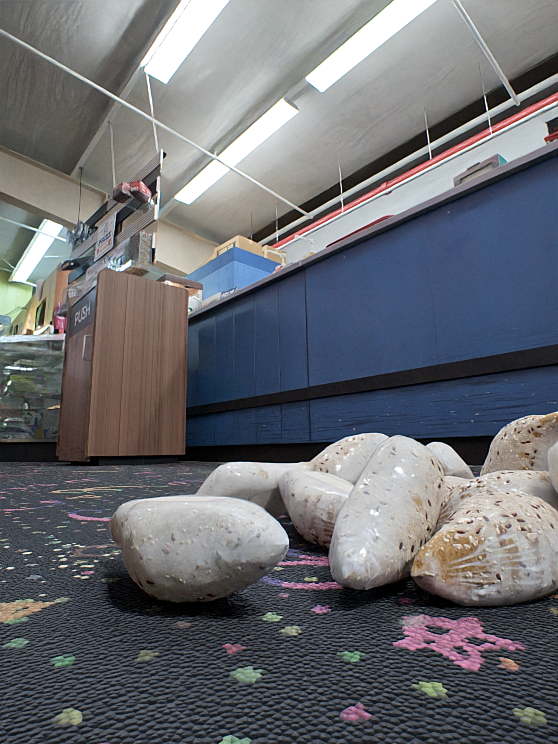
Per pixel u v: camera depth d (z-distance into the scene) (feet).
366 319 5.765
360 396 5.690
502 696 0.375
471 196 4.811
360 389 5.648
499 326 4.417
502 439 1.246
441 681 0.407
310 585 0.724
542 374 4.051
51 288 18.334
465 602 0.584
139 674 0.433
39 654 0.473
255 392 7.460
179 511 0.601
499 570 0.588
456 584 0.594
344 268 6.176
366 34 12.151
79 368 7.619
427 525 0.693
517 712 0.350
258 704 0.379
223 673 0.436
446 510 0.972
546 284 4.111
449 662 0.444
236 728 0.344
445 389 4.794
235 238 18.239
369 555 0.605
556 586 0.601
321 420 6.169
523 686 0.389
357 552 0.605
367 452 1.460
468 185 4.743
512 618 0.551
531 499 0.725
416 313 5.192
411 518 0.670
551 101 11.907
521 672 0.415
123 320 7.532
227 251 17.678
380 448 0.805
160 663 0.457
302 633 0.532
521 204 4.374
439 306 4.969
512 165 4.384
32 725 0.343
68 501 1.991
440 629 0.529
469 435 4.524
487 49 11.889
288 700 0.385
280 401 6.869
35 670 0.437
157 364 7.859
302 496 0.991
